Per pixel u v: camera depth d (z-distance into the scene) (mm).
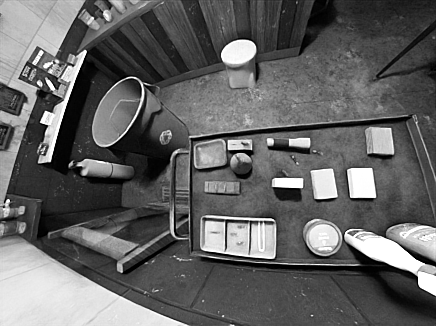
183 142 1434
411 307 196
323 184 339
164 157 1402
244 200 419
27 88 857
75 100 1203
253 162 434
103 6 1018
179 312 247
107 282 319
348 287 274
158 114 998
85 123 1305
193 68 1556
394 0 1090
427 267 145
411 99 913
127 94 1078
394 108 950
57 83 929
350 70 1130
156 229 846
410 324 169
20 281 277
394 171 299
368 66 1078
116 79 1602
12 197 672
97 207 1374
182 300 281
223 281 354
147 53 1291
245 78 1295
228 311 250
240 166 388
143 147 1041
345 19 1235
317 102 1185
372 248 223
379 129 312
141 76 1607
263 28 1071
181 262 459
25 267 331
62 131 1095
